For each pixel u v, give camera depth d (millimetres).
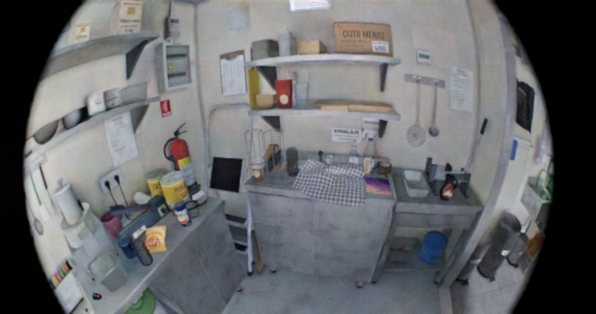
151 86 1111
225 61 1401
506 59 432
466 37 733
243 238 2073
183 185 1097
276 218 1300
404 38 951
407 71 1042
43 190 389
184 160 1374
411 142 1221
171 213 1008
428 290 1197
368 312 1181
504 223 901
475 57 767
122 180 953
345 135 1367
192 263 905
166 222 933
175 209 856
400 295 1247
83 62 521
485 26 504
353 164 1306
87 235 437
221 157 1626
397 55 1022
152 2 830
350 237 1178
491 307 681
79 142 648
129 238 677
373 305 1229
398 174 1325
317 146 1469
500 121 649
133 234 750
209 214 1010
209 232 1046
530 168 763
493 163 757
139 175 1121
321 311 1261
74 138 608
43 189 389
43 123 359
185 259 858
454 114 1019
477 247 989
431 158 1097
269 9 1134
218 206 1081
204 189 1807
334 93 1274
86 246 422
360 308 1230
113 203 913
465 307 868
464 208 898
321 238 1252
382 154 1330
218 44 1361
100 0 406
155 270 645
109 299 430
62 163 536
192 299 872
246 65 1086
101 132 798
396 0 836
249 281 1564
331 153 1455
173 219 959
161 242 764
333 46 1139
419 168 1267
